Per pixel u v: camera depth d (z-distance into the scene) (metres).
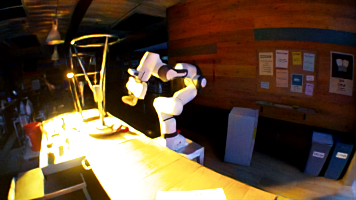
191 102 3.537
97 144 0.932
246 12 2.188
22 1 1.259
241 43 2.412
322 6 1.185
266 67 2.160
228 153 2.243
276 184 1.573
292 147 1.983
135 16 3.925
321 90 1.535
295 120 1.922
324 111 1.525
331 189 1.040
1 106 2.590
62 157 0.721
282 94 2.029
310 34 1.495
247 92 2.514
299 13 1.525
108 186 0.555
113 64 11.360
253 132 1.991
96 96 1.099
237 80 2.620
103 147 0.898
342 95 1.258
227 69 2.726
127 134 1.112
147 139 1.033
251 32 2.226
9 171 1.371
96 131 1.068
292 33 1.715
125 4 3.048
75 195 0.906
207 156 2.534
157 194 0.455
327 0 1.075
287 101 1.997
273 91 2.145
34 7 1.710
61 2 2.009
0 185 0.955
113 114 5.149
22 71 6.280
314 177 1.419
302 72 1.726
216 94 3.006
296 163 1.883
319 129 1.605
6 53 3.434
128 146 0.929
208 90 3.133
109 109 5.831
